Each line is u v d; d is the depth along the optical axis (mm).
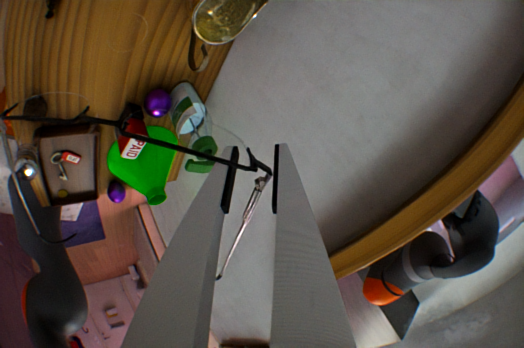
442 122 154
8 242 648
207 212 79
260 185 93
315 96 243
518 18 60
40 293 239
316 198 263
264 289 362
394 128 188
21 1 57
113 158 342
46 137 203
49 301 245
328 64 224
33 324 167
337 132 232
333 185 245
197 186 469
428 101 160
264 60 287
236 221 385
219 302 510
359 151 217
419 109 167
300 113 261
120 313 2847
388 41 173
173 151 416
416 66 160
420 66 157
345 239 241
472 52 116
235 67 331
